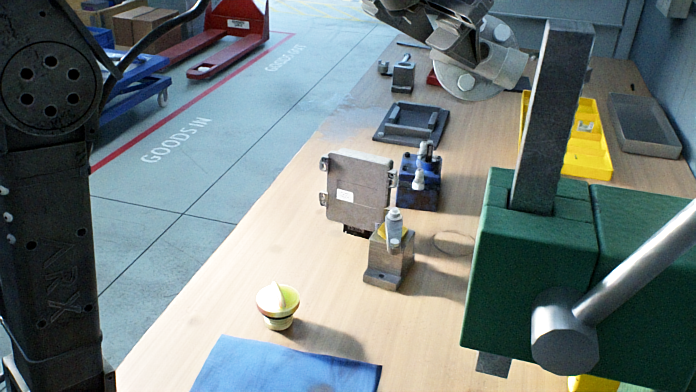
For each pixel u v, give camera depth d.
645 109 1.407
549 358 0.288
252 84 4.090
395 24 0.576
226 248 0.840
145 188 2.761
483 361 0.383
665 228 0.255
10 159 0.324
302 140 3.311
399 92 1.442
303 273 0.797
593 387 0.595
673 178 1.099
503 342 0.335
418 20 0.585
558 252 0.298
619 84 1.579
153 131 3.327
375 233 0.779
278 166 3.019
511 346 0.335
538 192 0.316
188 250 2.345
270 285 0.713
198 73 3.992
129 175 2.865
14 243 0.347
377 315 0.729
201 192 2.752
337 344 0.682
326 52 4.853
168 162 3.003
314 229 0.893
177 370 0.637
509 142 1.211
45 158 0.337
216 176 2.895
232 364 0.646
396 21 0.576
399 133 1.191
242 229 0.884
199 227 2.493
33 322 0.373
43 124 0.312
